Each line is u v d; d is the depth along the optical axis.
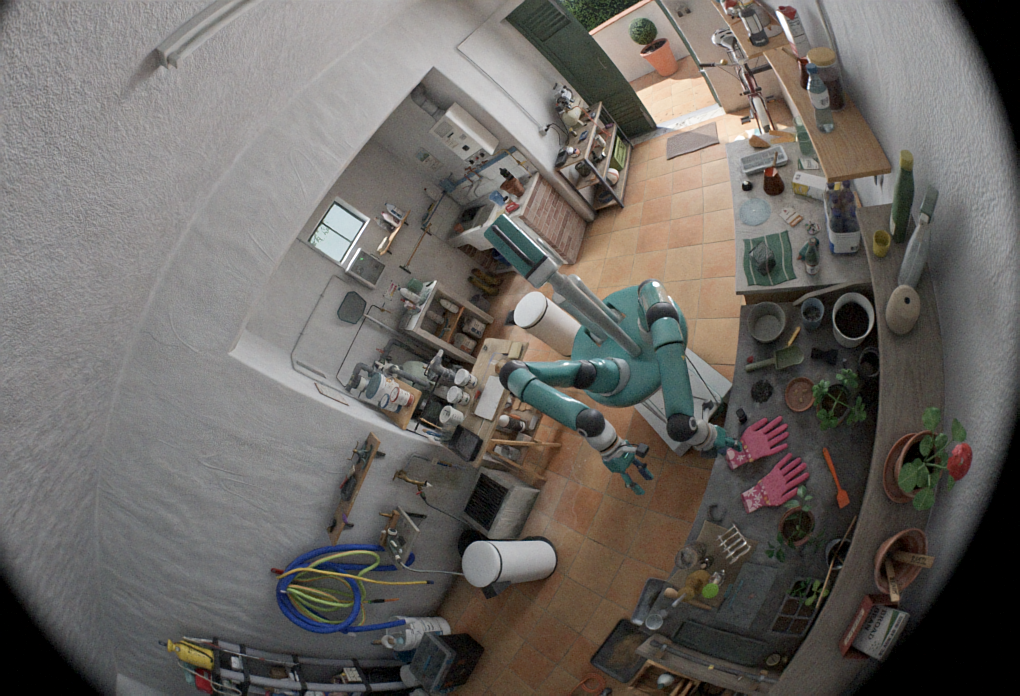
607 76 2.907
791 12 0.413
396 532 1.661
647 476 0.642
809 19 0.383
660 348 0.661
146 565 0.698
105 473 0.743
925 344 0.143
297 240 2.950
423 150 3.367
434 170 3.638
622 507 1.539
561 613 1.278
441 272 3.898
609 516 1.560
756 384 0.766
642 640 0.832
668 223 2.450
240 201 1.469
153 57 0.392
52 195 0.260
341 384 2.821
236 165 1.449
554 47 2.856
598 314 0.972
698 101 2.761
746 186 1.059
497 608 1.572
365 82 1.934
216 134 1.052
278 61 1.121
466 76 2.461
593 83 3.073
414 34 2.178
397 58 2.082
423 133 3.119
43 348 0.319
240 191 1.468
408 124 3.065
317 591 1.248
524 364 0.911
